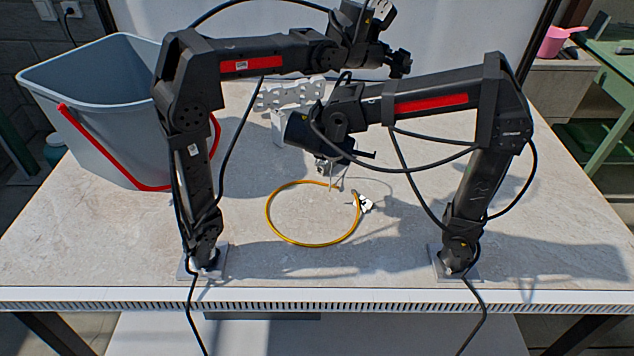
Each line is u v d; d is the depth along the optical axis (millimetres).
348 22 640
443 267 794
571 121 2371
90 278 759
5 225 1868
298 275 782
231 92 1296
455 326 1346
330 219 896
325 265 802
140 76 1070
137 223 865
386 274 792
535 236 883
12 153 1966
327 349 1269
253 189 959
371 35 720
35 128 2401
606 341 1556
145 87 1090
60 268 773
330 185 886
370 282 777
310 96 1222
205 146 595
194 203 650
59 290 741
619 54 1829
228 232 856
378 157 1071
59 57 885
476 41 1308
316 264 803
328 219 896
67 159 1015
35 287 744
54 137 1865
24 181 2076
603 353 1519
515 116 508
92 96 979
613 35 2001
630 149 2146
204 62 493
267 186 969
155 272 775
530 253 846
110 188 943
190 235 676
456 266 772
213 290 753
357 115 584
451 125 1202
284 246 834
